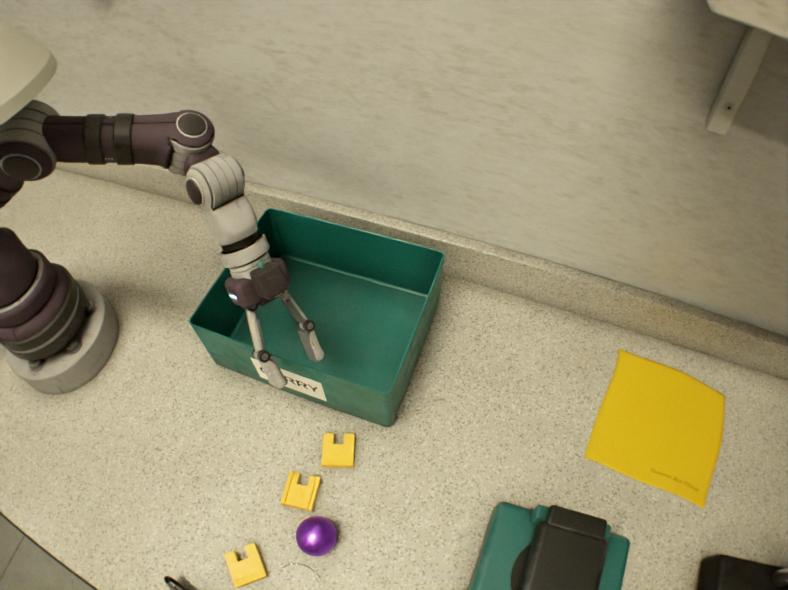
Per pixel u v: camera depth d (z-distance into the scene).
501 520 0.446
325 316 0.643
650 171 0.454
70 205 0.802
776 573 0.375
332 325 0.635
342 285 0.673
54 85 0.692
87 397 0.573
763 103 0.346
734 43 0.321
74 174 0.859
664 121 0.406
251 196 0.709
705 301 0.554
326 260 0.682
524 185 0.536
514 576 0.411
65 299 0.536
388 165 0.590
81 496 0.495
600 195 0.504
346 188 0.651
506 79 0.442
